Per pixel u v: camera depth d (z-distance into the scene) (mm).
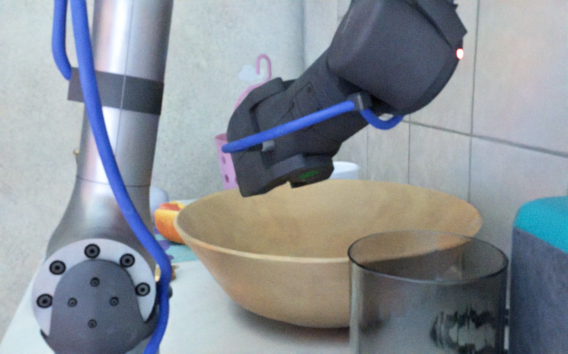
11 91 1194
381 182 714
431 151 754
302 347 519
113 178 310
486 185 642
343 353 508
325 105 437
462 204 610
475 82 649
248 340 535
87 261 333
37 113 1213
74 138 1238
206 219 640
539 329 362
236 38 1278
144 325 348
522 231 374
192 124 1290
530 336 373
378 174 928
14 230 1245
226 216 670
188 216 610
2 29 1171
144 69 353
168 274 359
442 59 381
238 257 472
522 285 377
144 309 349
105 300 332
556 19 525
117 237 345
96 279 330
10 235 1245
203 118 1294
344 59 381
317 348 517
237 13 1269
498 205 624
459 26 388
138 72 352
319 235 709
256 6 1276
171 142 1287
